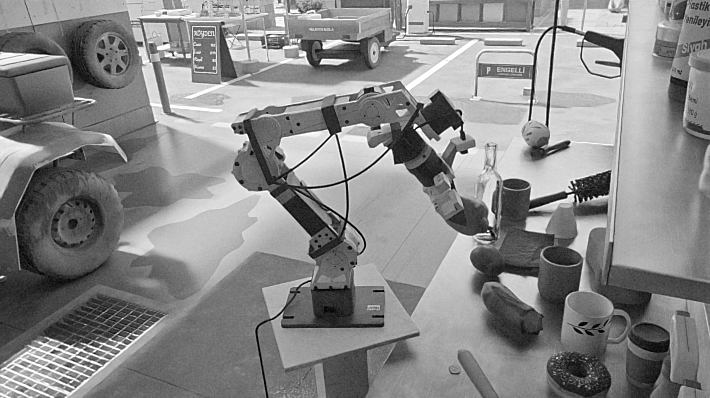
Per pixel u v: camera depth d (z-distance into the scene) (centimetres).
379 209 346.3
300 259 295.7
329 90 644.2
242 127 89.6
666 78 76.5
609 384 88.0
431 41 888.1
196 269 292.2
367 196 365.4
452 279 122.9
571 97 557.2
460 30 1012.0
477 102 560.7
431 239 307.7
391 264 285.9
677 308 109.6
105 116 501.8
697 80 53.1
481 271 122.2
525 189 141.5
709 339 88.7
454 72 694.3
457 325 108.2
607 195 157.7
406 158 92.1
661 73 79.3
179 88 696.7
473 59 762.2
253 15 789.5
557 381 88.6
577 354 92.7
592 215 147.1
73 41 453.5
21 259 264.7
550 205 153.9
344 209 349.2
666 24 87.8
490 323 108.2
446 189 90.7
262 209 355.9
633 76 78.7
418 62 765.3
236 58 873.8
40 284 287.7
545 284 112.0
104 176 426.2
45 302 272.2
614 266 34.9
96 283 285.4
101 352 236.8
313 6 1104.2
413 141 90.6
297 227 330.0
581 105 529.5
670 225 39.0
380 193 368.6
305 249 305.2
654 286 34.3
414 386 94.0
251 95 642.5
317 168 417.2
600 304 99.8
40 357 252.7
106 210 296.7
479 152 429.1
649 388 91.0
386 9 748.4
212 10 840.3
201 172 422.9
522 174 175.0
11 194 247.1
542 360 98.1
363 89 86.8
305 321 105.1
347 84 667.3
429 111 88.7
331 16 804.7
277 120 88.9
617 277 35.1
